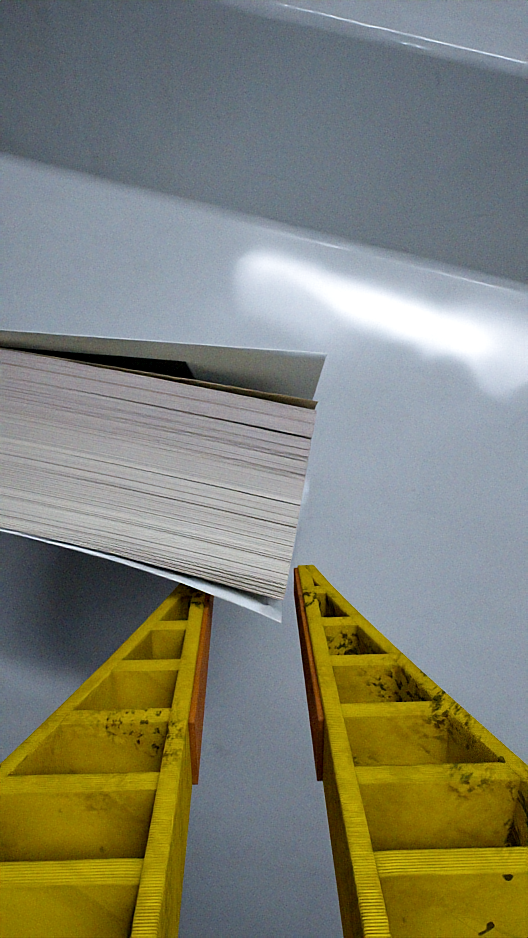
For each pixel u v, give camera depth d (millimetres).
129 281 307
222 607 301
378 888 72
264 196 294
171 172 295
